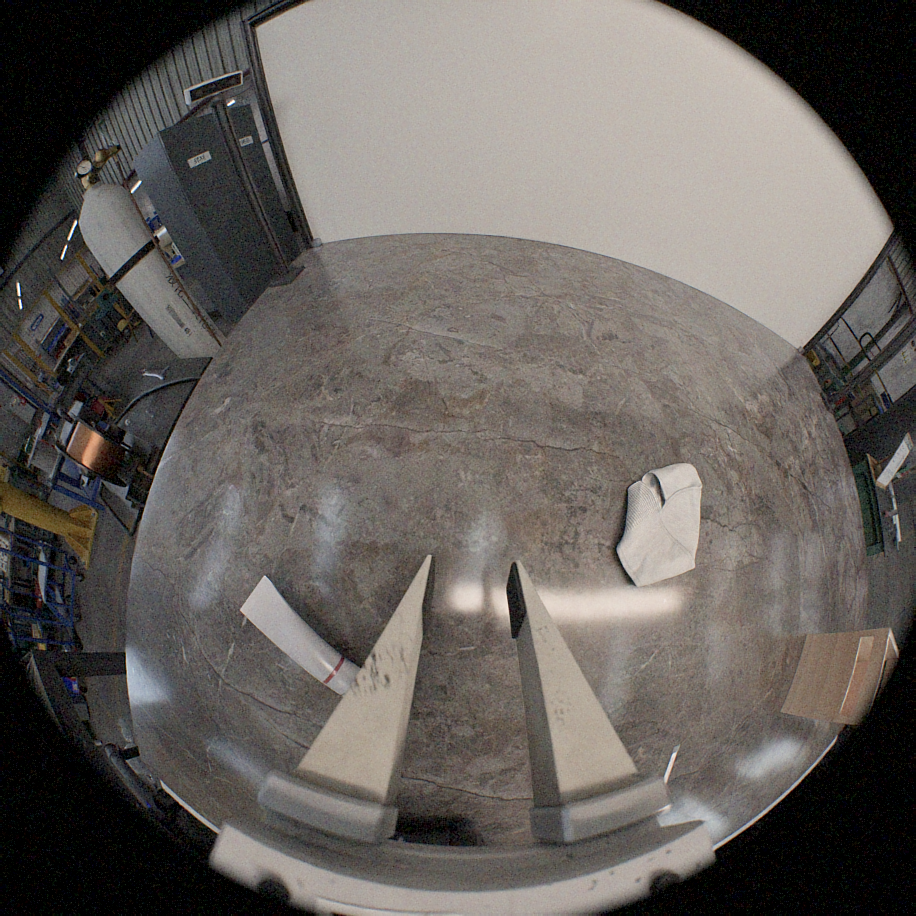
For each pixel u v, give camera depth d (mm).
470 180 351
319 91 159
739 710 96
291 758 110
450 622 184
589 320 331
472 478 236
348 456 247
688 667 143
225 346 338
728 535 197
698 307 380
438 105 215
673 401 272
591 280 384
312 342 320
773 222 176
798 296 263
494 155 299
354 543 212
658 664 152
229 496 228
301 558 204
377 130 256
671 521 207
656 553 187
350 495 230
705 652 146
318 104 184
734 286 361
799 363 347
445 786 110
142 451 491
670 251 371
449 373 287
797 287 247
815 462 222
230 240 1186
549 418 262
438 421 262
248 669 151
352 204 401
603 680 153
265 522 217
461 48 109
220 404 283
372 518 221
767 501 207
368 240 467
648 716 127
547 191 346
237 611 176
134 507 425
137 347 2005
